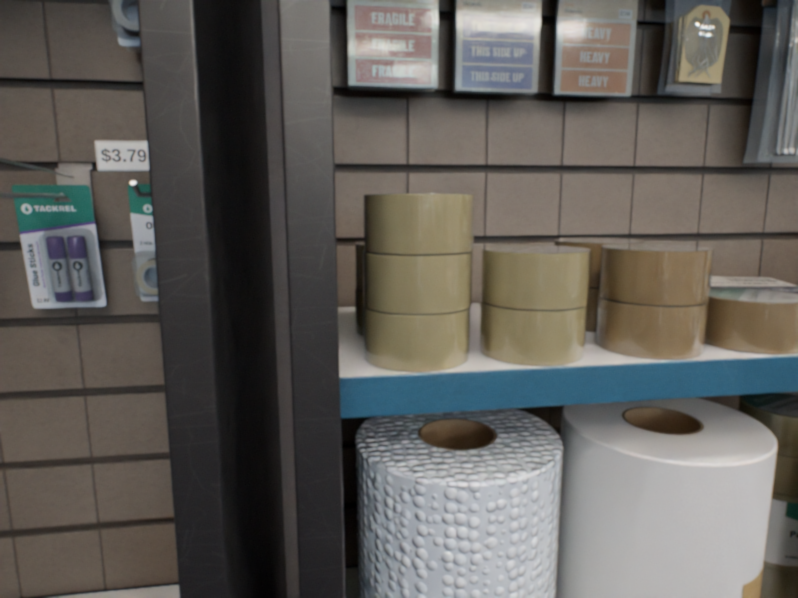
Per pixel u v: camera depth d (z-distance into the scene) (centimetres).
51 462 74.9
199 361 32.8
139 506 76.4
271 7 70.2
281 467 80.3
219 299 35.2
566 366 45.9
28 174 67.4
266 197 69.2
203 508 34.1
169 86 30.5
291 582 84.1
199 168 31.3
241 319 44.6
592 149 77.4
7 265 68.8
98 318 72.7
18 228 68.3
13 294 69.5
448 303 45.3
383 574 51.2
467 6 67.7
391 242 44.4
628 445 53.6
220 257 36.0
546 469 49.2
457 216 44.5
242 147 48.2
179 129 30.9
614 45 71.9
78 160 68.0
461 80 69.2
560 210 78.2
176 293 32.1
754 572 53.6
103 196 69.1
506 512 47.3
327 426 34.6
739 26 77.9
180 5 30.0
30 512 74.4
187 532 34.2
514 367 47.0
